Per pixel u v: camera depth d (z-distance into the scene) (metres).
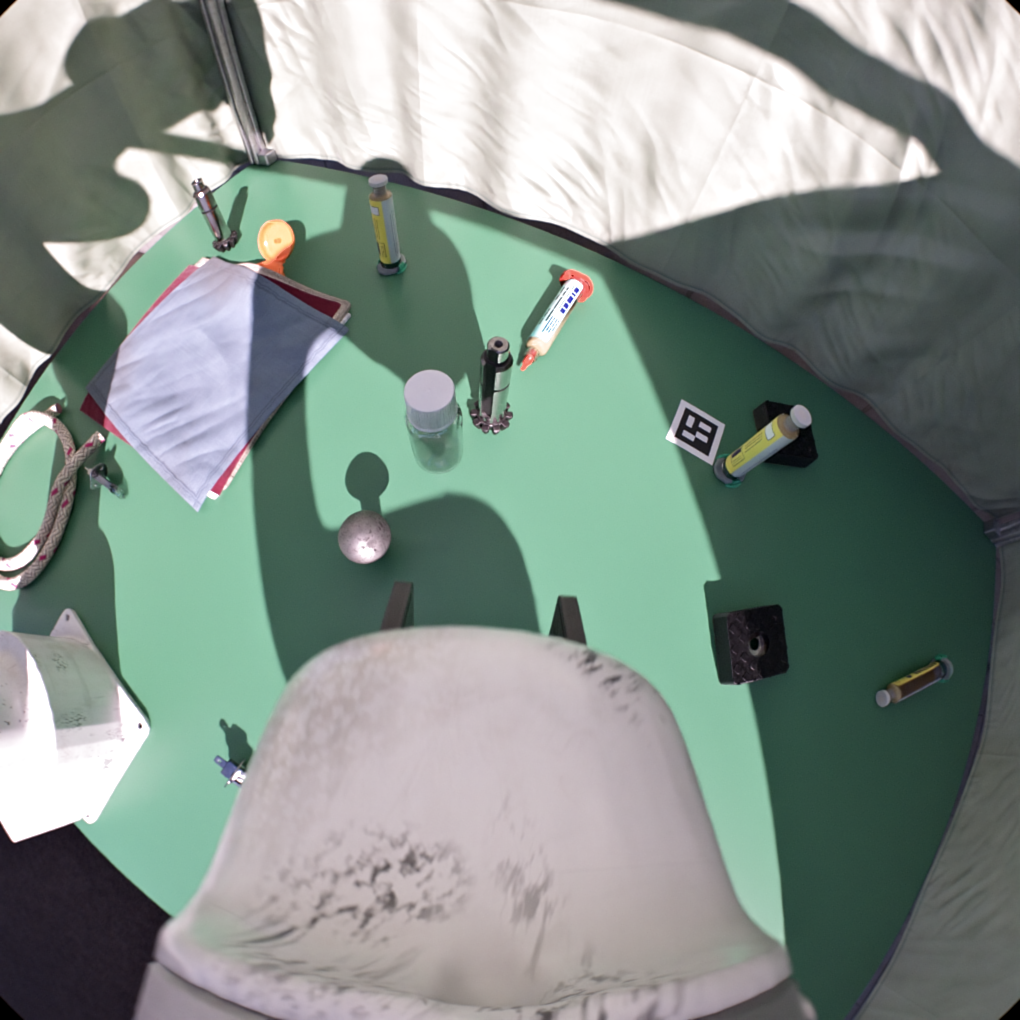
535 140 0.303
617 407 0.328
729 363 0.355
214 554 0.266
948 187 0.155
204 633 0.249
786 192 0.245
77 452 0.258
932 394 0.295
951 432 0.310
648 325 0.358
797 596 0.294
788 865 0.227
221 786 0.218
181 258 0.349
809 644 0.283
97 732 0.187
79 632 0.228
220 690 0.239
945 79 0.095
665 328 0.359
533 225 0.686
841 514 0.321
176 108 0.268
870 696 0.273
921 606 0.302
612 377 0.336
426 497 0.293
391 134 0.356
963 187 0.146
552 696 0.054
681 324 0.363
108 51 0.150
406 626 0.088
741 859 0.229
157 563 0.259
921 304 0.236
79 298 0.306
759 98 0.188
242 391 0.296
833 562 0.306
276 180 0.396
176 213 0.361
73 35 0.108
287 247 0.328
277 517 0.279
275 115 0.348
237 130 0.360
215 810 0.212
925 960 0.148
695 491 0.312
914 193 0.176
